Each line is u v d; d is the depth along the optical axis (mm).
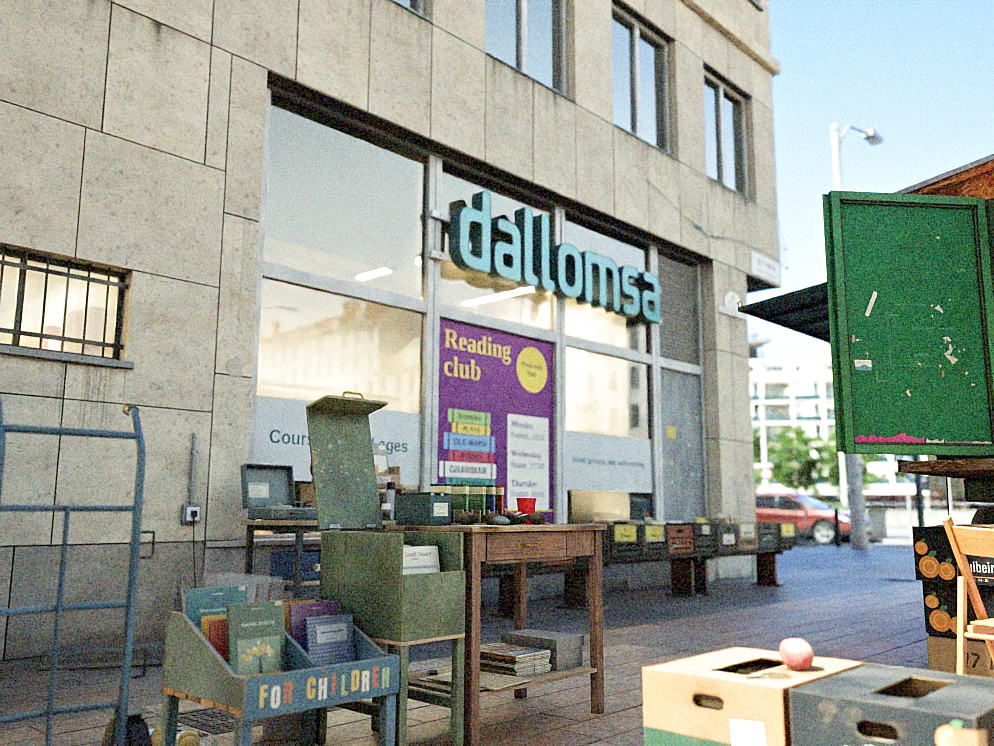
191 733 2953
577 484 9016
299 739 3091
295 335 10941
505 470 8229
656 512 9960
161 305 5629
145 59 5732
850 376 4142
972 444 4164
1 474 2175
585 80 9463
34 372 5024
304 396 10909
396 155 7751
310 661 2622
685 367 10776
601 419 10205
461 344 7971
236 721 2376
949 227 4345
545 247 8670
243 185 6174
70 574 5053
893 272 4268
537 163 8688
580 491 10295
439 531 3178
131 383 5431
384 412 7217
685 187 10840
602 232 9998
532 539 3321
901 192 4559
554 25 9431
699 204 11059
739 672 2519
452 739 2937
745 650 2654
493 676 3259
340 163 7273
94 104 5450
